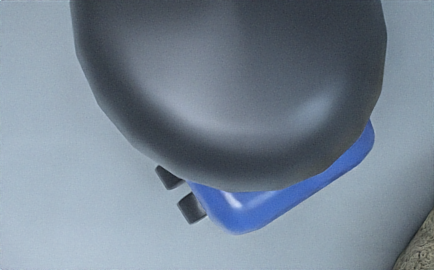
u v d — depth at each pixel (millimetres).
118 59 103
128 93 103
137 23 102
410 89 208
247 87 101
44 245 204
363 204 204
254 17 101
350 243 203
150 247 203
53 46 210
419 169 205
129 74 103
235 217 136
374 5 106
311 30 102
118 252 203
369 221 204
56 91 208
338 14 103
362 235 203
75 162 206
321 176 137
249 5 101
